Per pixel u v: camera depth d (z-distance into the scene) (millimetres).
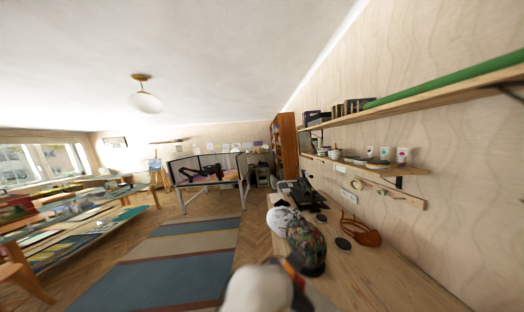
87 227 1829
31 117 1988
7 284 1113
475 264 384
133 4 563
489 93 291
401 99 372
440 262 466
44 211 1548
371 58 622
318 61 1076
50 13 573
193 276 1159
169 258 1368
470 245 389
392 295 450
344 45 783
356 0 617
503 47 298
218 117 3025
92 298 1044
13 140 2578
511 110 298
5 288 1185
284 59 1029
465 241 398
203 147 3843
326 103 1066
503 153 316
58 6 549
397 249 622
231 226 1819
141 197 3224
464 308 404
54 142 3088
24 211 1413
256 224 1829
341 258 599
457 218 408
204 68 1068
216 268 1217
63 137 3241
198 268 1231
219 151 3874
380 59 580
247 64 1058
